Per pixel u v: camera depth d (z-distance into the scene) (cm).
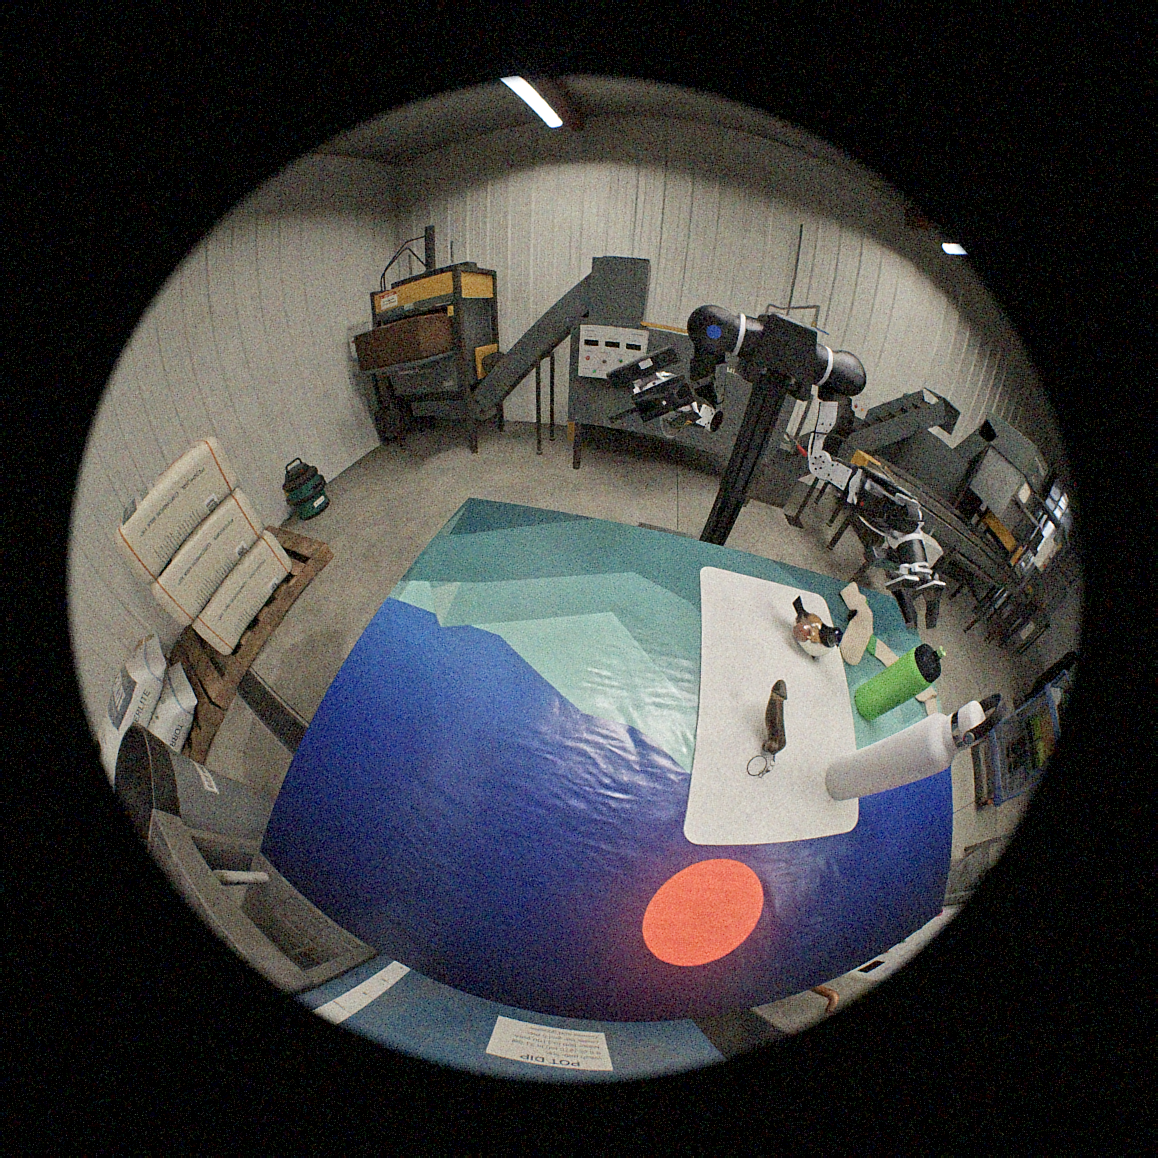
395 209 107.1
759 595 51.1
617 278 127.8
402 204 104.7
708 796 28.8
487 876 22.0
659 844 25.4
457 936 15.6
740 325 37.6
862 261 70.0
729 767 31.2
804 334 32.8
